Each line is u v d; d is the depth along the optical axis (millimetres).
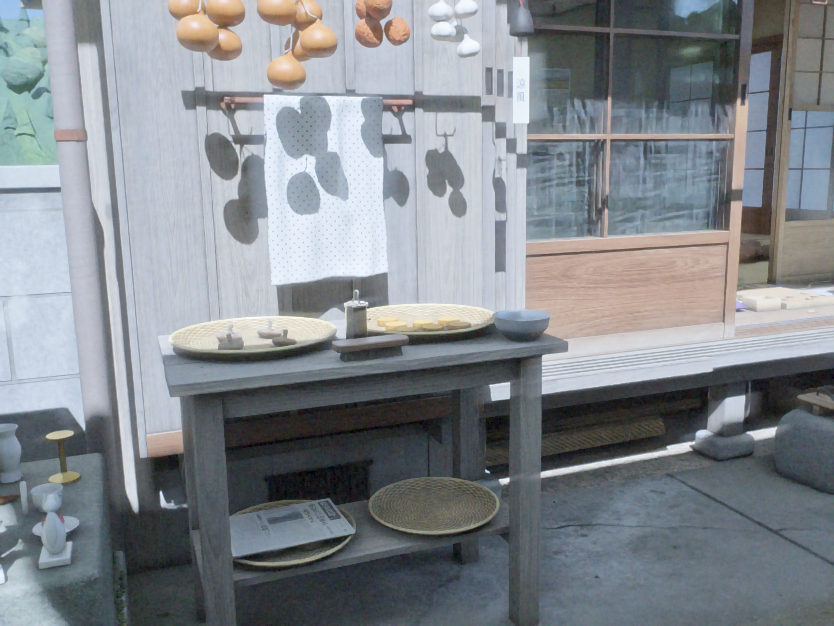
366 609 1960
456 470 2144
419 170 2076
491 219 2206
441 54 2052
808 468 2620
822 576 2079
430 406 2203
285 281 1908
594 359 2577
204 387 1457
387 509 1961
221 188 1907
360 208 1962
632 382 2663
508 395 2320
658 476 2758
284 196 1885
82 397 1756
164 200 1864
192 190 1884
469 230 2166
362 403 2129
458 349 1672
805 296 3544
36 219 1810
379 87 2007
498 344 1713
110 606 1338
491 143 2167
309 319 1881
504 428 3218
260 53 1887
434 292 2159
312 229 1907
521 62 1836
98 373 1738
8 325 1826
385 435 2355
